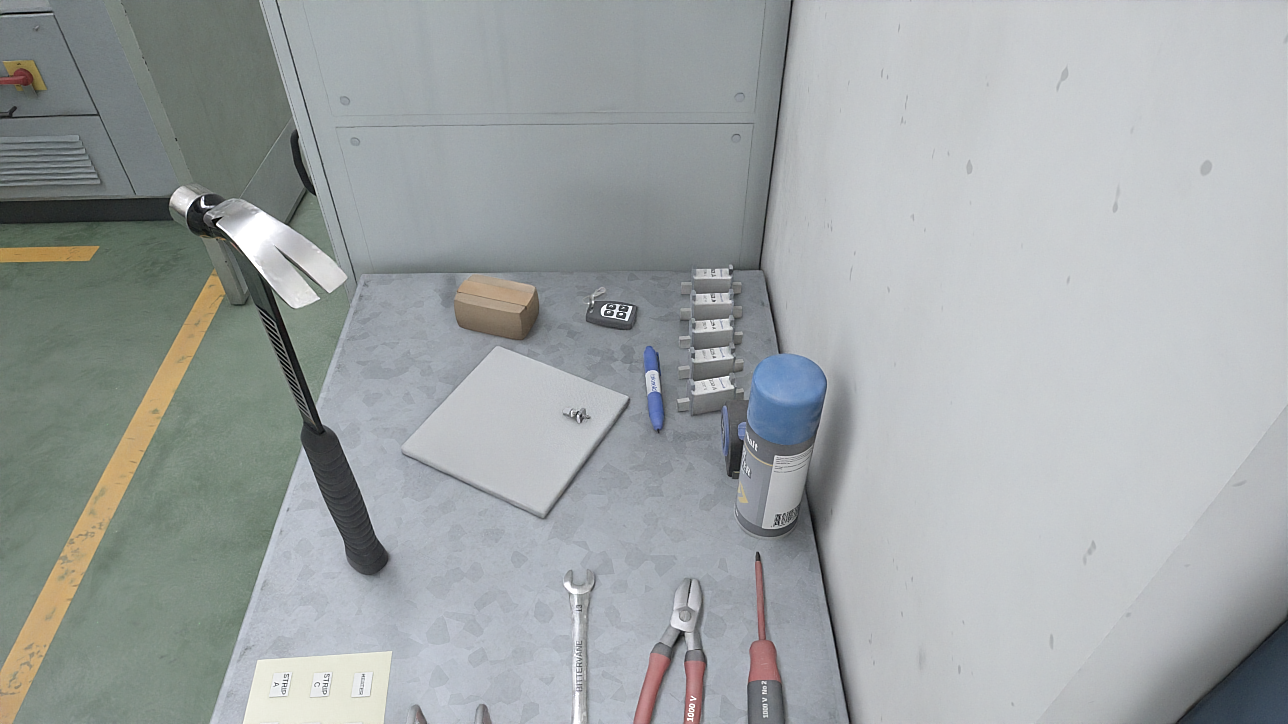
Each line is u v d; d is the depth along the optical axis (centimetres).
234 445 202.2
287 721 70.4
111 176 252.9
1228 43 25.8
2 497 190.2
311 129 104.7
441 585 80.1
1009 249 41.8
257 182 244.6
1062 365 36.7
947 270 50.1
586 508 86.6
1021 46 40.0
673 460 91.2
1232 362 26.0
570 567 81.7
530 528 84.8
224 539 183.0
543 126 104.8
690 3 94.5
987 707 44.6
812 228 86.9
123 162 249.4
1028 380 39.9
